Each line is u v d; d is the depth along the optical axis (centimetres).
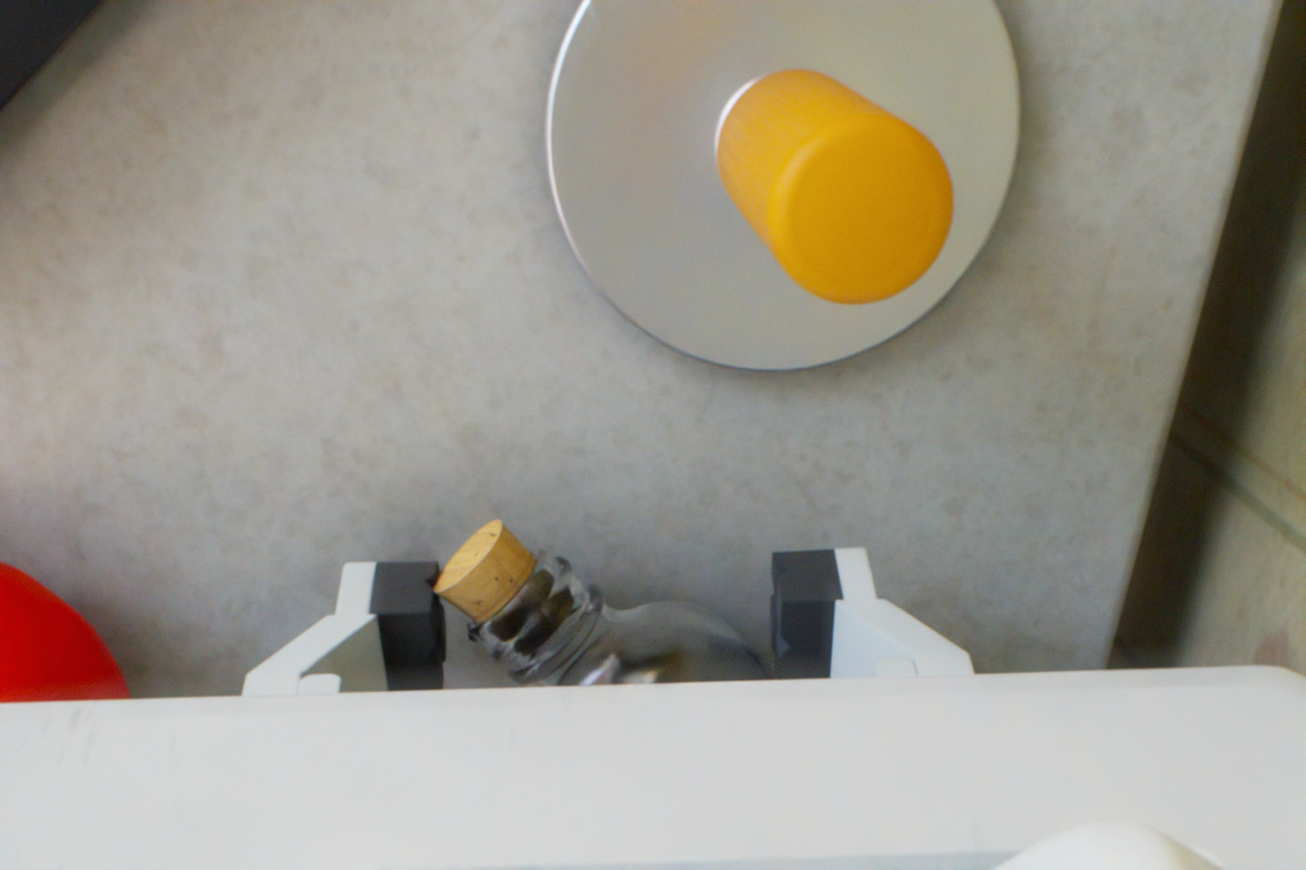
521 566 27.7
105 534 29.4
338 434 28.9
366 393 28.6
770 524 30.1
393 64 26.2
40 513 29.2
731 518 30.0
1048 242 28.1
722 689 24.3
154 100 26.2
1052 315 28.7
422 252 27.5
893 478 29.9
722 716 23.8
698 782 22.8
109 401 28.4
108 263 27.3
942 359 28.9
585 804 22.6
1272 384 30.0
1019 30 26.5
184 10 25.7
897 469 29.8
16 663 26.3
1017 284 28.4
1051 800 22.5
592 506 29.8
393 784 22.9
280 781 23.0
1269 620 29.5
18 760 23.5
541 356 28.5
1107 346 29.0
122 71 26.0
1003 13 26.4
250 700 24.4
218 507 29.3
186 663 30.7
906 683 24.3
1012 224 27.9
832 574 27.9
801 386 29.0
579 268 27.8
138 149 26.5
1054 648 31.6
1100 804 22.4
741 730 23.6
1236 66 27.0
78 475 28.9
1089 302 28.6
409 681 28.3
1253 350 30.8
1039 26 26.5
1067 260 28.2
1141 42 26.7
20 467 28.8
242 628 30.4
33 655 26.5
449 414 28.8
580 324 28.2
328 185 27.0
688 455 29.4
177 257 27.3
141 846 22.2
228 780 23.1
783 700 24.0
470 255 27.6
